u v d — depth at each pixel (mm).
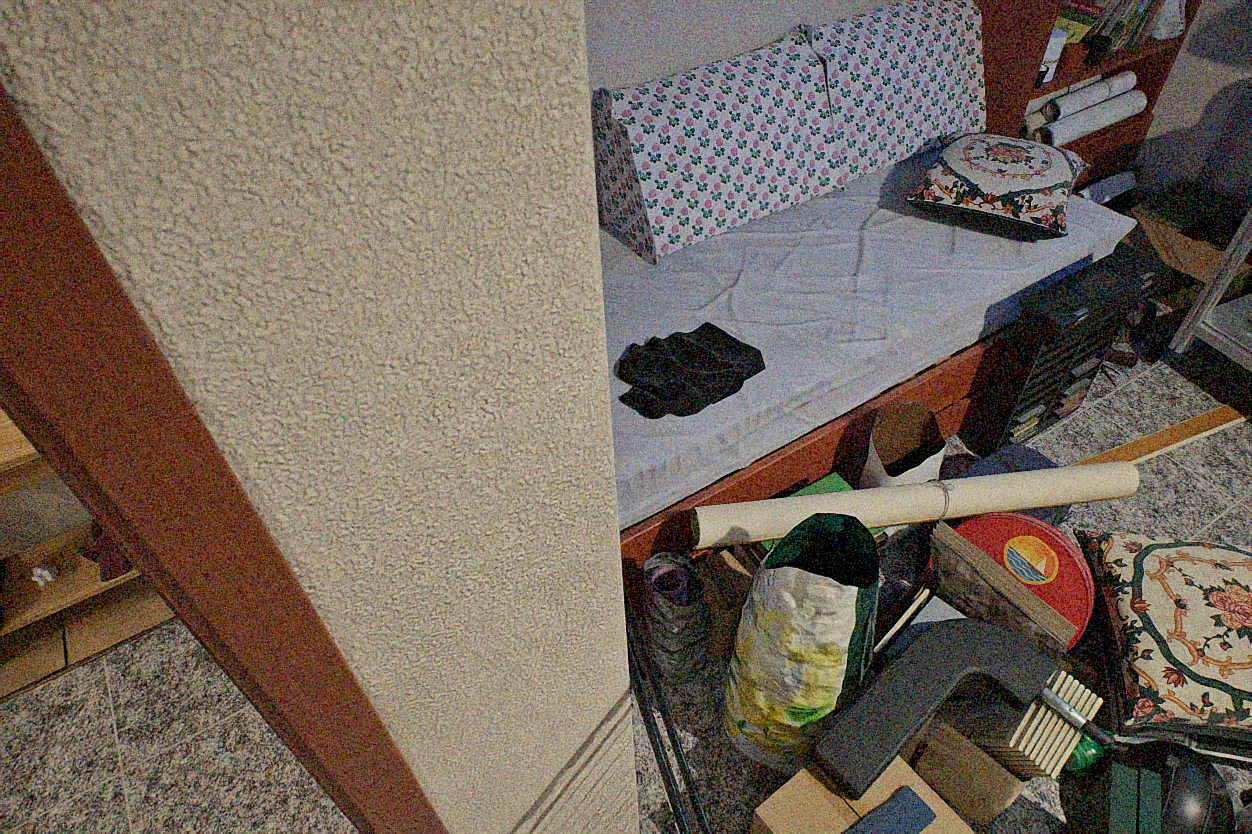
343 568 621
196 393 464
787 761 1623
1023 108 2492
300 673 649
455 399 578
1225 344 2283
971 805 1588
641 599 1909
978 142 2274
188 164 389
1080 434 2373
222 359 461
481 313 544
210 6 356
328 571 614
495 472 651
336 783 802
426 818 933
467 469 630
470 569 711
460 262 510
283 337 473
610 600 886
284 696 655
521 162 490
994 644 1507
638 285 2113
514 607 788
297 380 496
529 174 498
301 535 576
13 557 1981
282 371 487
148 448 455
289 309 465
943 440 1989
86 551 1966
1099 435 2368
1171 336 2630
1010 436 2258
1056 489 1874
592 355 630
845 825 1372
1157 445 2316
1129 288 1990
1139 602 1633
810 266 2150
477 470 637
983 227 2194
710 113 2108
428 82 429
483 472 643
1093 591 1736
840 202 2382
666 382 1791
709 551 1953
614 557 835
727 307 2033
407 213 469
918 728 1426
